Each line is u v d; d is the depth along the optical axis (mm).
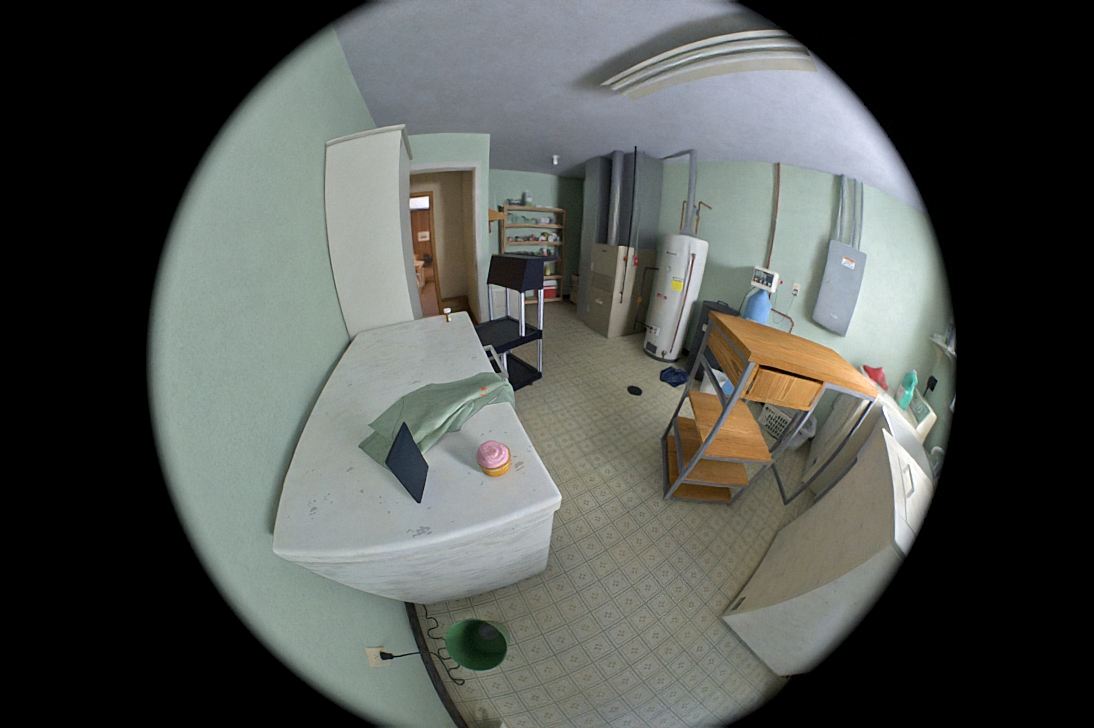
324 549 170
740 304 1840
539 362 1937
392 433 415
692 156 1449
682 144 1379
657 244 2608
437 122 1147
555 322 3401
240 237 147
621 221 2439
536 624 546
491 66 571
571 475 1262
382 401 505
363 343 795
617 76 602
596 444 1473
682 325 2215
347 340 886
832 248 765
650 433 1552
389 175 648
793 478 990
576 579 740
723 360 848
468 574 400
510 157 2322
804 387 541
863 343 702
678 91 638
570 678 310
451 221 2976
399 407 487
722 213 1687
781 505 850
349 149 471
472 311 3499
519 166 2733
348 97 336
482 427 467
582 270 3164
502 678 296
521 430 468
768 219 1272
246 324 224
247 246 183
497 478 363
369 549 207
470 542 304
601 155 2140
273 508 191
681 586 637
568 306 4151
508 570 505
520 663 373
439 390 556
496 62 540
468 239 2770
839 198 530
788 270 1271
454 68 523
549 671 344
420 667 226
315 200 472
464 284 3590
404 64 348
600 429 1595
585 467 1312
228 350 161
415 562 267
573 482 1219
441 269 3285
